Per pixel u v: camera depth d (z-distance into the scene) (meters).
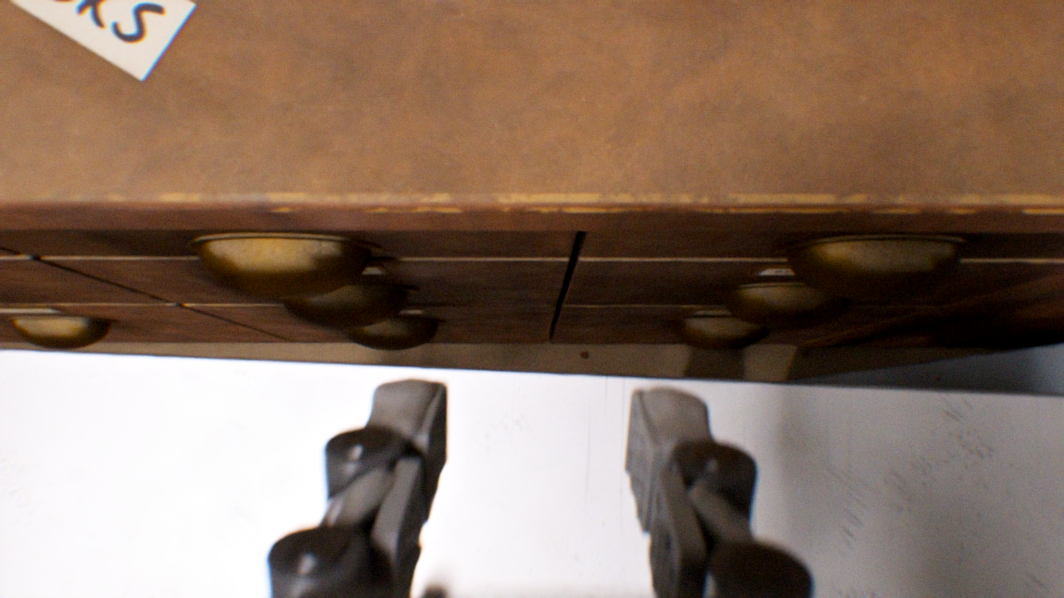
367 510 0.113
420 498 0.123
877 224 0.305
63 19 0.290
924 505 0.327
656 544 0.124
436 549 0.325
